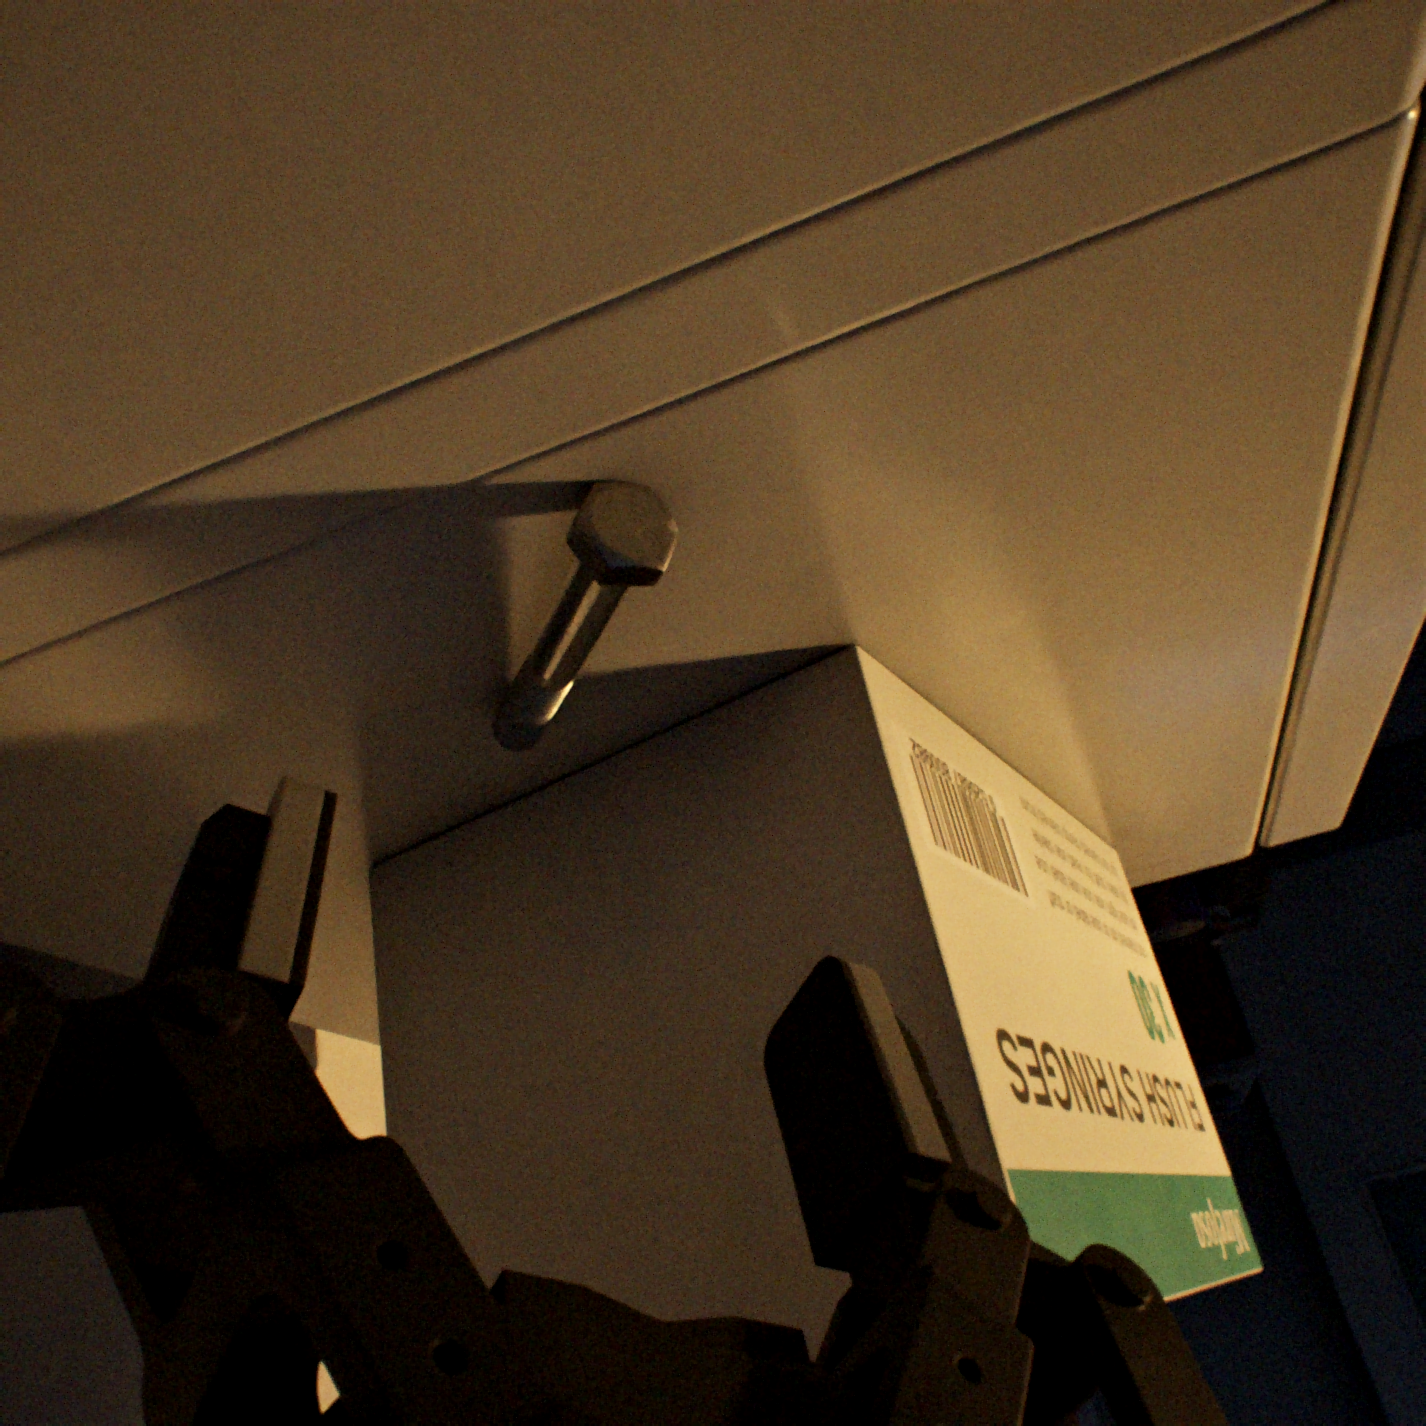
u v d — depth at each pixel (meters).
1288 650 0.299
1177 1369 0.139
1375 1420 3.463
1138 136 0.155
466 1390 0.091
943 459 0.207
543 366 0.171
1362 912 3.806
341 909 0.338
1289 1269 3.649
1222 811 0.400
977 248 0.166
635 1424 0.102
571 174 0.145
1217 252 0.175
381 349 0.163
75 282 0.146
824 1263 0.159
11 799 0.251
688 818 0.265
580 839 0.280
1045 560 0.241
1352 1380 3.508
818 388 0.185
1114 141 0.155
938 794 0.264
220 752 0.250
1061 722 0.313
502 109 0.136
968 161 0.154
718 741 0.267
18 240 0.139
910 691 0.277
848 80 0.140
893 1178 0.152
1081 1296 0.144
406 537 0.199
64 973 0.417
